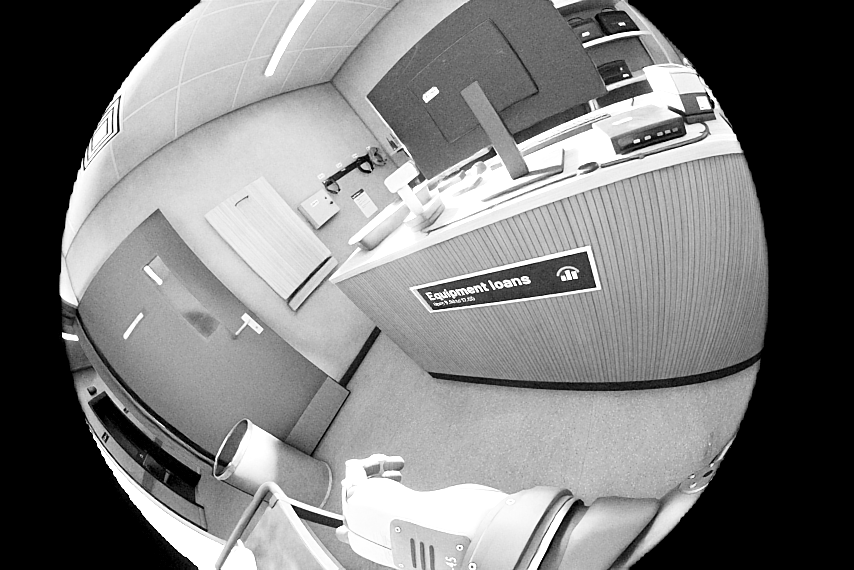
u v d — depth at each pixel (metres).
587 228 0.447
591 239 0.458
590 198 0.403
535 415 0.947
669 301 0.435
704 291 0.356
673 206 0.312
